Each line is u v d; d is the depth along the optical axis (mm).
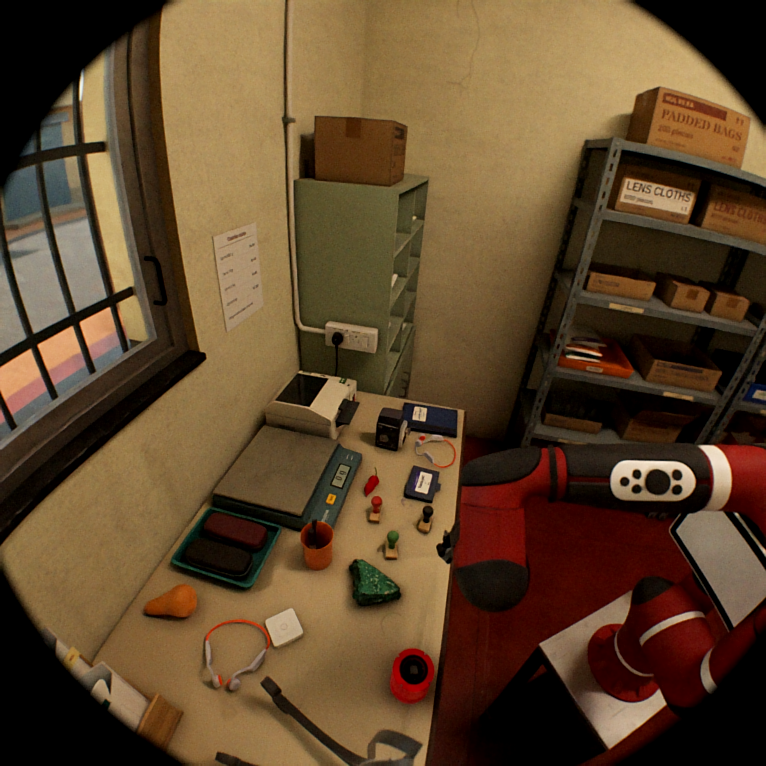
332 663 728
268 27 902
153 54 604
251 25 833
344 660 735
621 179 1395
